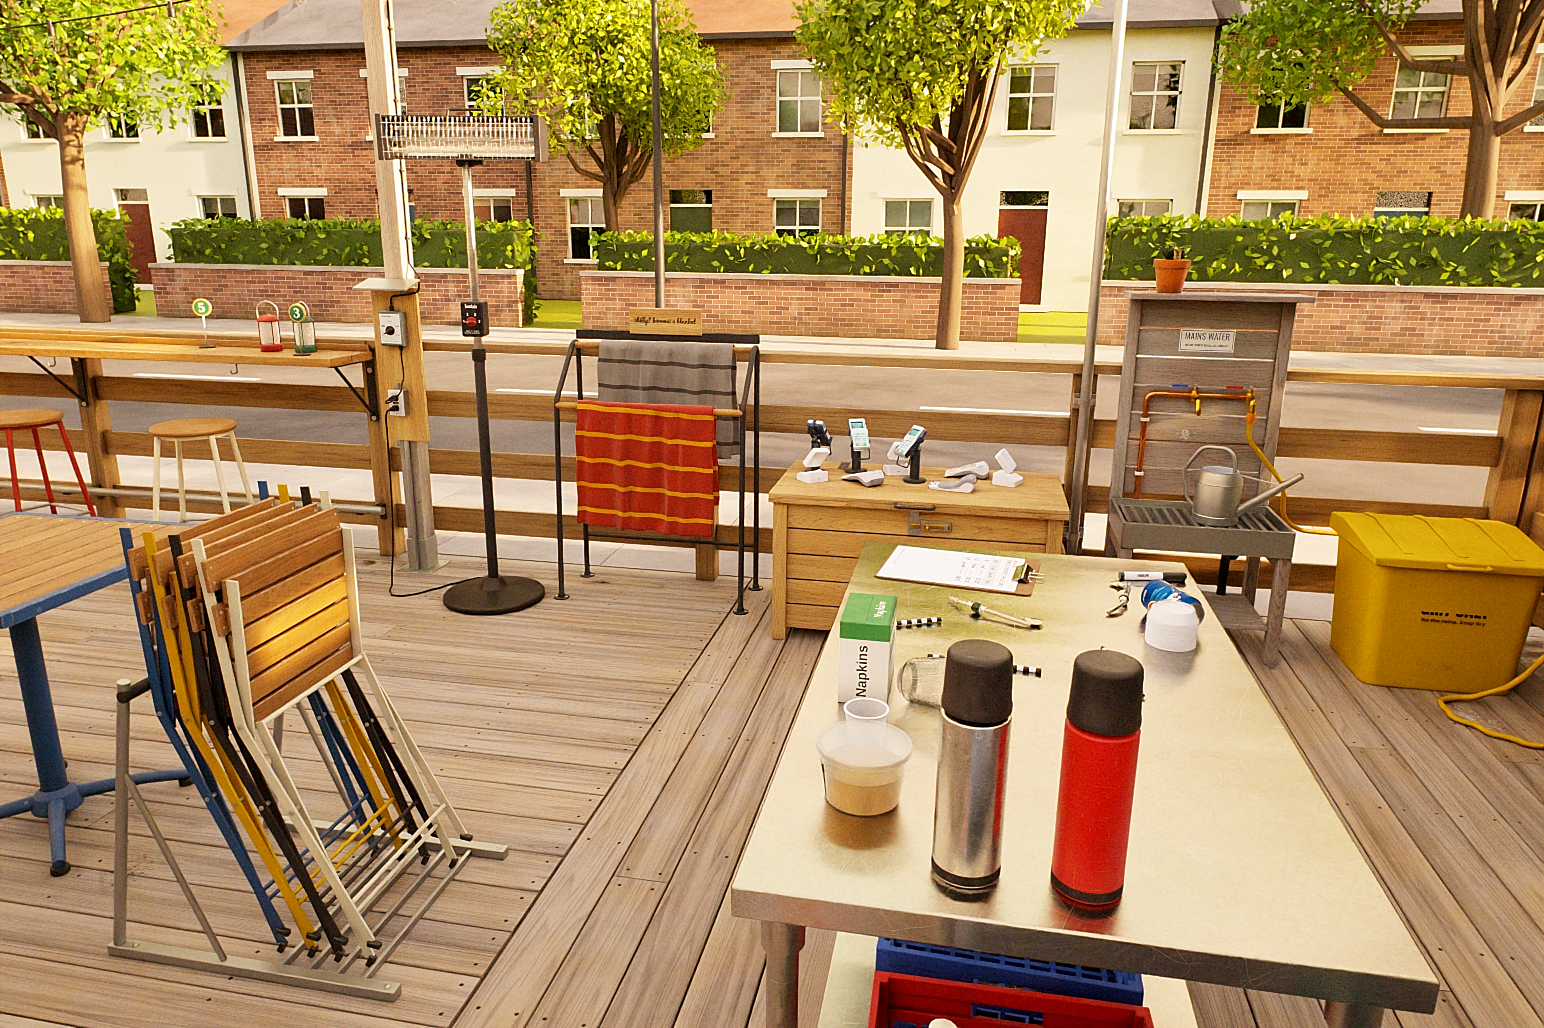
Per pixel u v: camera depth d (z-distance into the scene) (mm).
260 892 2155
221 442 4974
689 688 3524
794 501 3782
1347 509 4024
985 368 4109
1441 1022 2056
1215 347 3887
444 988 2119
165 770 2852
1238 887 1097
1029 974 1602
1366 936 1022
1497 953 2256
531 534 4767
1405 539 3564
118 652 3771
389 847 2599
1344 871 1127
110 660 3701
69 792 2693
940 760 1079
